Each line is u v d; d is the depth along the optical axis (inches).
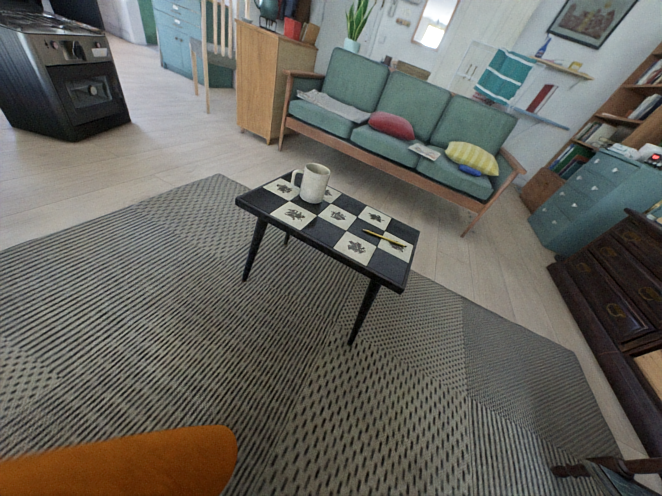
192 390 25.24
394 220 33.56
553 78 117.25
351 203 33.60
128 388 23.87
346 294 41.32
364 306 29.14
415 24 125.92
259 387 27.22
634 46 102.81
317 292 39.80
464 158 63.77
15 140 46.20
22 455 5.62
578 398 39.23
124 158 52.01
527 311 53.36
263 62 65.13
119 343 26.45
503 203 110.00
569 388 40.24
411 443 27.49
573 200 81.85
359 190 74.95
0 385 21.48
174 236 39.79
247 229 46.26
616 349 46.27
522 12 96.15
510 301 54.30
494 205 103.82
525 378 39.11
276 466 22.80
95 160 48.70
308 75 72.12
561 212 84.49
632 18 99.18
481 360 39.23
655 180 64.42
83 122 51.56
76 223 36.46
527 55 116.41
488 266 63.16
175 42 102.55
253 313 33.70
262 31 60.73
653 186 65.22
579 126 122.95
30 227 33.80
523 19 96.85
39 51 41.16
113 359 25.24
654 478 33.10
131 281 32.02
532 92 122.82
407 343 37.49
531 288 61.21
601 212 72.85
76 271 30.89
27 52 40.11
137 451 8.11
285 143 86.35
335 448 25.12
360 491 23.21
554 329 51.37
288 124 74.27
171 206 44.87
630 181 66.47
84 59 48.09
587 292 57.43
